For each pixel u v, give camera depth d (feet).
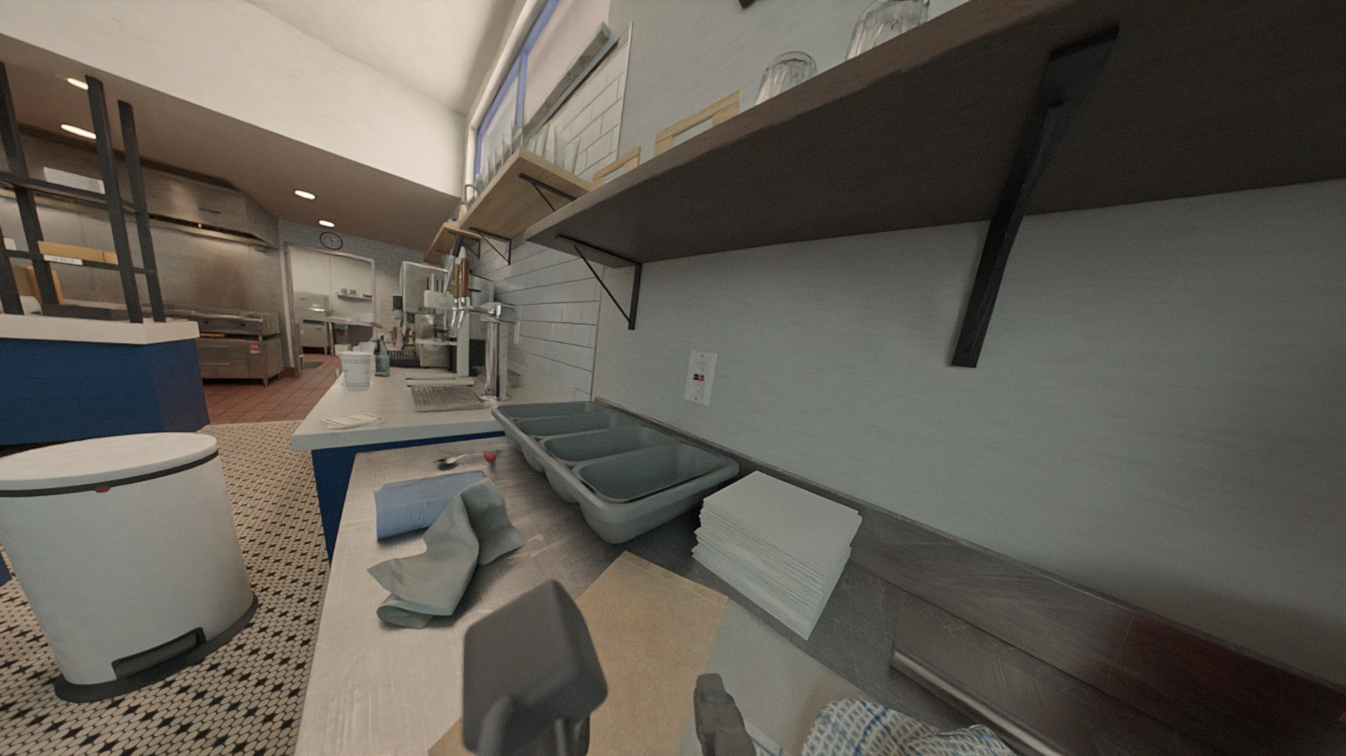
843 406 1.450
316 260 20.285
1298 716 0.609
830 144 0.805
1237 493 0.699
